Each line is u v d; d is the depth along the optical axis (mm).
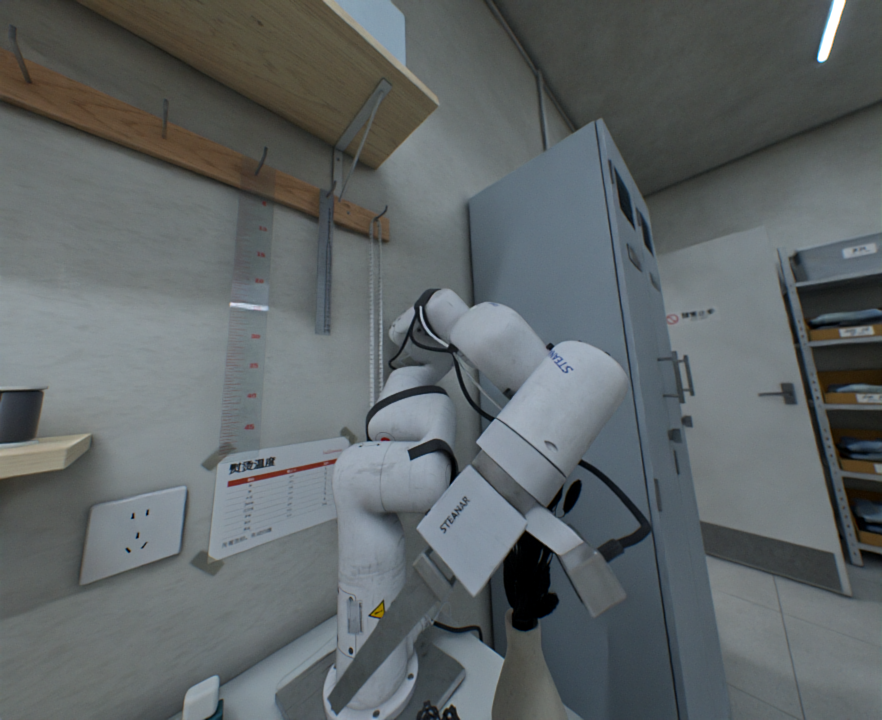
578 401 225
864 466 1676
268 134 555
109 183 395
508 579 308
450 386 817
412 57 900
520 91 1491
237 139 516
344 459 411
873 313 1726
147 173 424
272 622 455
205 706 335
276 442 494
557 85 1797
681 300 2020
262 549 459
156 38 440
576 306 696
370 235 656
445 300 520
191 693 335
